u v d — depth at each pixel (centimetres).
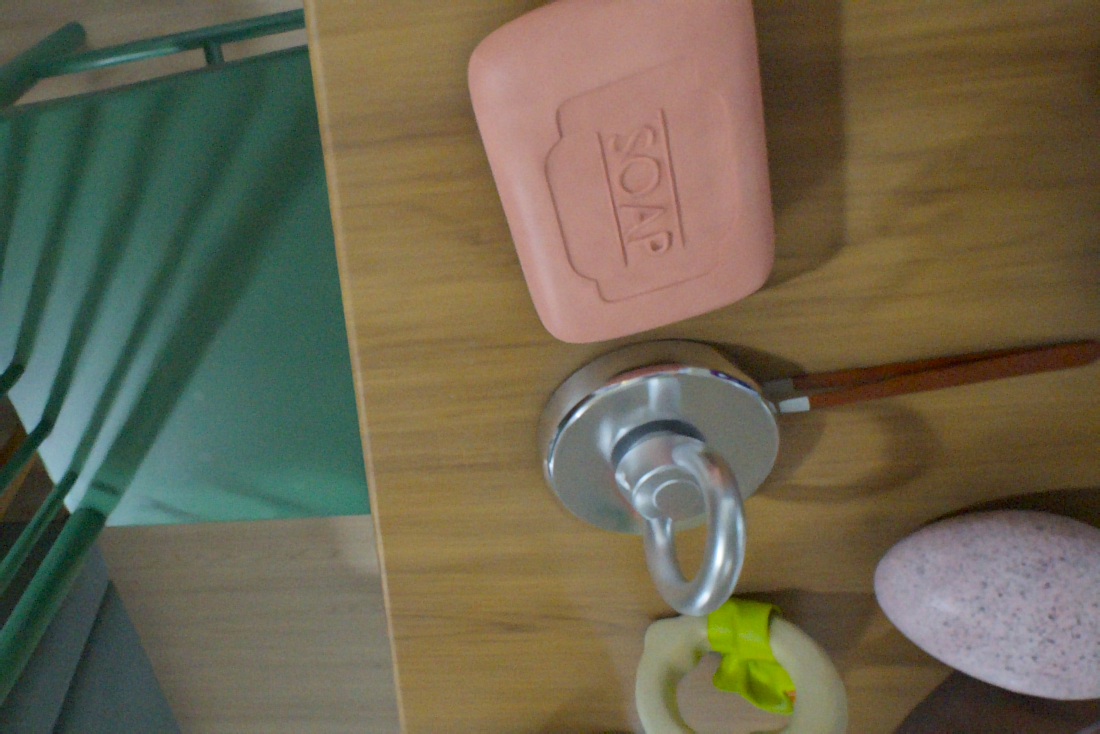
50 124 50.4
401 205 21.6
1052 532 23.4
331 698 170.9
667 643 30.1
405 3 18.5
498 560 30.1
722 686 30.2
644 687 29.3
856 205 20.5
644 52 16.1
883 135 19.4
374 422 26.4
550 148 17.5
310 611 152.8
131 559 147.6
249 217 53.2
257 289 56.6
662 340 23.5
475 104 18.0
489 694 35.6
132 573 150.1
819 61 18.5
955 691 31.6
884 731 34.8
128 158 51.4
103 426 66.0
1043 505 26.2
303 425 64.2
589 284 19.6
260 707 175.5
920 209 20.5
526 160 17.9
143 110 49.4
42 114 50.1
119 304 58.4
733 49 16.2
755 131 17.3
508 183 18.6
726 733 35.9
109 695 121.8
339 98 20.0
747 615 28.7
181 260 55.7
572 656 33.4
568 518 28.4
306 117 48.8
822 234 21.1
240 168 51.2
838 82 18.8
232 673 168.1
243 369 61.2
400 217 21.8
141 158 51.3
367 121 20.3
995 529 24.1
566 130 17.3
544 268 19.7
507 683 35.0
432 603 32.0
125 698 127.5
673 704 28.7
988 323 22.3
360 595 148.5
